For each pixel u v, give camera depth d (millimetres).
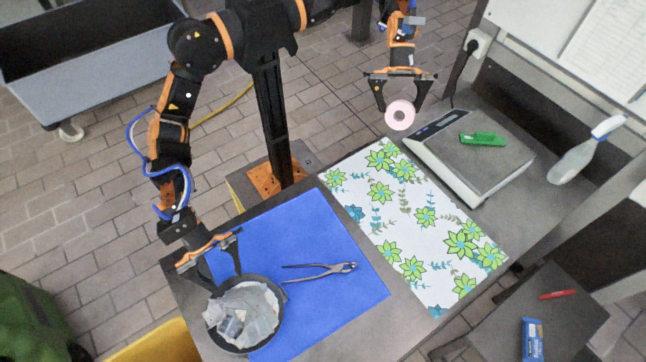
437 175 1084
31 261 1687
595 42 891
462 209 1018
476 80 1332
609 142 1028
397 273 911
